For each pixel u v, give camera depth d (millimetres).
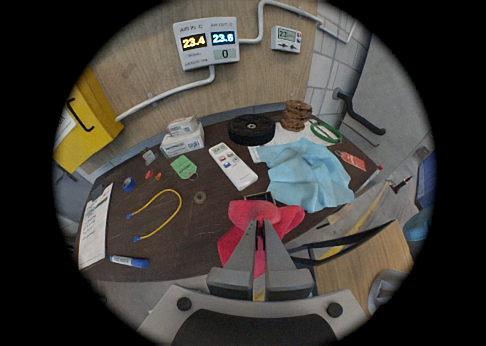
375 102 372
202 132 358
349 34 194
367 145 547
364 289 94
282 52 265
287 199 219
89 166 244
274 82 360
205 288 646
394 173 1151
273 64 299
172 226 195
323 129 379
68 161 122
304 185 231
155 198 237
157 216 208
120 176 299
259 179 256
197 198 220
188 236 184
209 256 162
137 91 208
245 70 296
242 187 231
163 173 288
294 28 188
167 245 170
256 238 90
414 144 219
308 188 220
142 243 166
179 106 313
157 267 140
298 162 245
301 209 176
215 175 271
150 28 94
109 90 151
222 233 188
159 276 130
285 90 400
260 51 251
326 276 141
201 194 226
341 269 141
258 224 110
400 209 759
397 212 754
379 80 274
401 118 253
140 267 123
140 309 389
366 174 238
